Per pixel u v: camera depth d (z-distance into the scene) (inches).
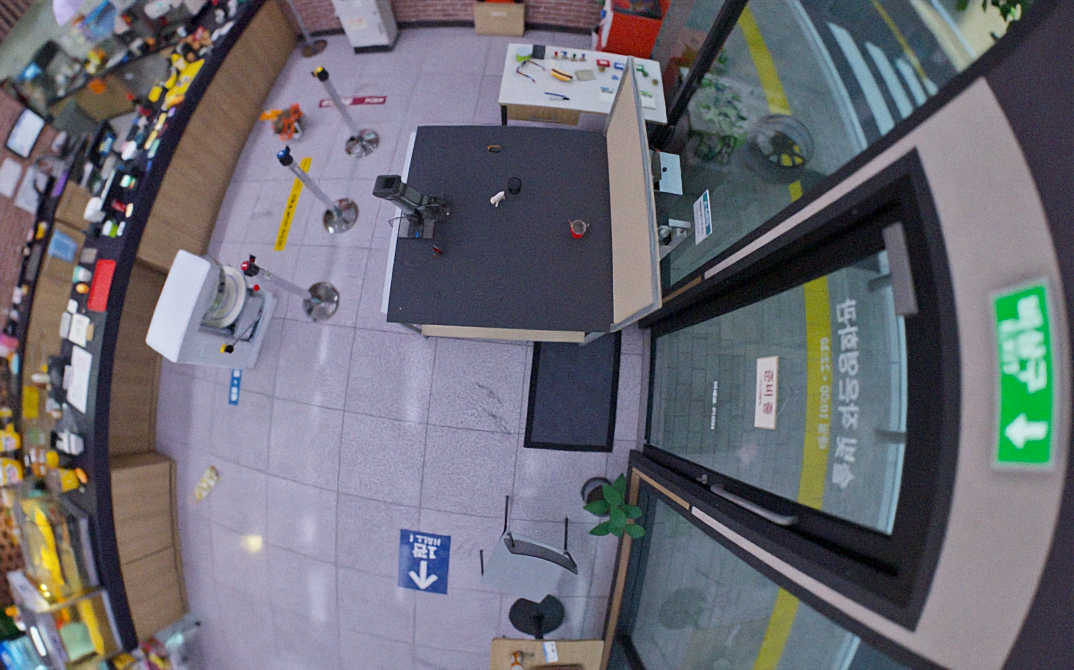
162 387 94.55
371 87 119.09
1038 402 8.00
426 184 76.35
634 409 96.77
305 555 85.60
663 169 72.22
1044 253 8.56
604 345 100.06
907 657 10.24
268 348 98.60
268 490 89.49
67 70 84.04
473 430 95.18
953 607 9.12
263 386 96.16
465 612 83.57
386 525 88.91
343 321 100.75
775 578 30.47
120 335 77.79
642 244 54.85
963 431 14.35
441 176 76.79
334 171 111.13
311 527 87.73
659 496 69.57
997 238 12.60
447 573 86.25
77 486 53.16
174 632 69.96
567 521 88.30
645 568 76.65
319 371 97.60
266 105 118.42
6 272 57.68
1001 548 7.68
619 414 96.47
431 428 95.08
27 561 28.20
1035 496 6.61
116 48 83.23
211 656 71.89
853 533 23.43
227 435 92.45
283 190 109.74
